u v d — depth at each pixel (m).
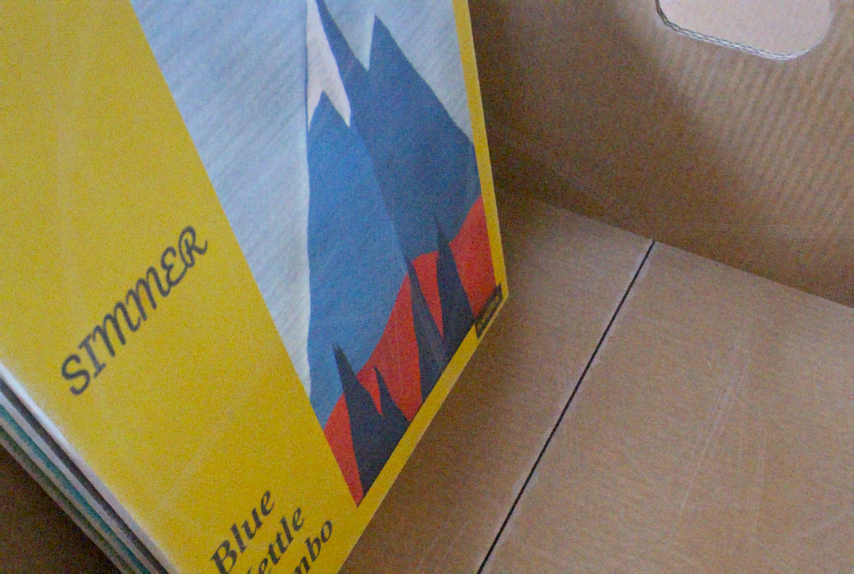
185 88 0.273
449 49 0.406
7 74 0.221
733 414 0.513
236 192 0.307
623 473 0.493
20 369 0.250
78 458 0.282
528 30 0.505
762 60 0.458
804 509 0.481
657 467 0.495
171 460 0.318
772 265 0.556
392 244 0.412
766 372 0.529
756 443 0.503
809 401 0.518
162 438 0.311
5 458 0.348
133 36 0.251
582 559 0.465
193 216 0.292
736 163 0.511
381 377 0.440
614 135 0.533
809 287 0.557
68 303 0.258
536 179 0.588
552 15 0.491
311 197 0.346
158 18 0.257
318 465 0.411
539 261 0.574
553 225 0.590
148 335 0.290
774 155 0.496
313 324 0.373
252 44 0.293
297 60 0.315
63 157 0.242
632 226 0.583
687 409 0.515
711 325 0.547
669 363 0.532
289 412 0.377
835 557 0.467
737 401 0.518
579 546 0.469
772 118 0.480
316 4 0.316
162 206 0.279
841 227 0.512
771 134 0.487
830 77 0.449
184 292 0.299
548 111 0.541
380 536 0.472
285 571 0.412
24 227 0.238
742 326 0.547
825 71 0.448
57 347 0.259
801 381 0.525
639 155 0.536
